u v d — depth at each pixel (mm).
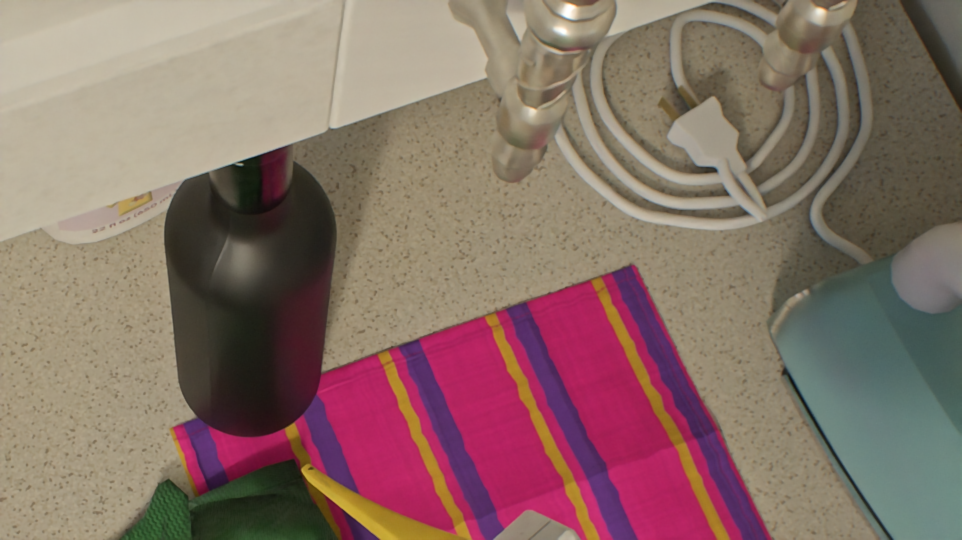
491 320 914
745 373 906
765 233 929
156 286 921
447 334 911
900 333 832
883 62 959
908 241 928
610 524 881
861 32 964
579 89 948
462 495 885
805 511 885
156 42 322
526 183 938
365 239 928
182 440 895
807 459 893
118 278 922
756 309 917
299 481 878
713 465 890
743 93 953
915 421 827
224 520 871
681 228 930
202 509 874
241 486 877
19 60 317
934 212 933
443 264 924
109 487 889
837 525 883
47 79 320
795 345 879
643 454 888
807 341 867
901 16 967
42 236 929
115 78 325
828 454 886
